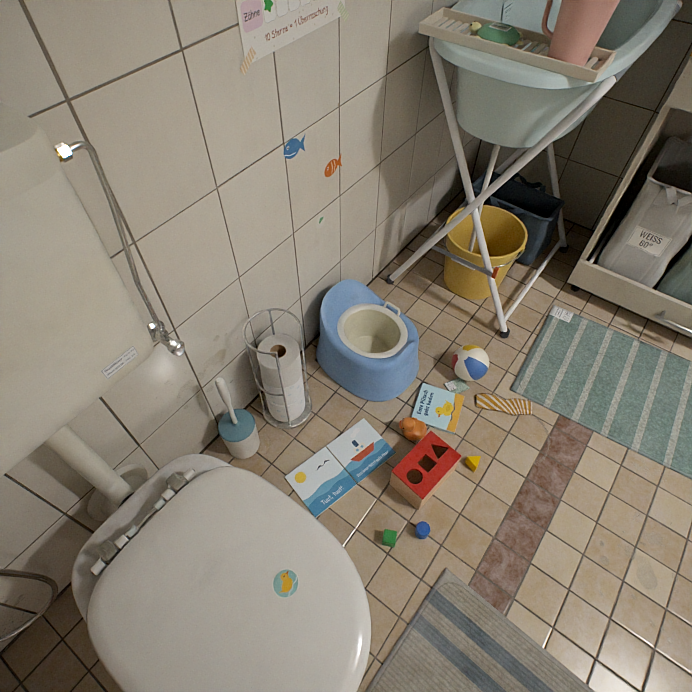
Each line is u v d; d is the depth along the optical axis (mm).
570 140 1862
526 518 1327
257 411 1520
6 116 525
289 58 948
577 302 1804
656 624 1181
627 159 1786
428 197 1915
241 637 763
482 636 1156
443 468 1306
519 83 1007
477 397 1545
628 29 1378
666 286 1635
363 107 1237
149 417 1147
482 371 1517
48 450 940
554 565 1256
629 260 1646
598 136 1794
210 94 839
